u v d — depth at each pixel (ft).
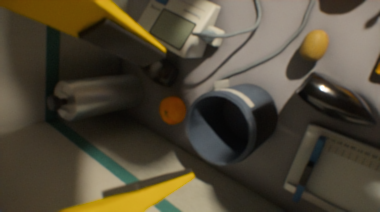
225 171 1.858
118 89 1.962
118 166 1.678
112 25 0.227
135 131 2.158
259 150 1.674
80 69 2.052
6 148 1.586
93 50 2.079
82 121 2.104
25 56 1.681
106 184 1.501
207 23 1.587
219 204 1.569
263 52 1.538
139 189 0.192
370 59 1.248
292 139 1.537
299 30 1.383
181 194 1.572
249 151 1.254
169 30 1.653
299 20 1.394
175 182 0.237
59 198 1.327
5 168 1.431
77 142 1.818
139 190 0.193
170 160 1.883
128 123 2.260
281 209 1.664
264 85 1.573
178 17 1.645
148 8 1.757
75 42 1.925
